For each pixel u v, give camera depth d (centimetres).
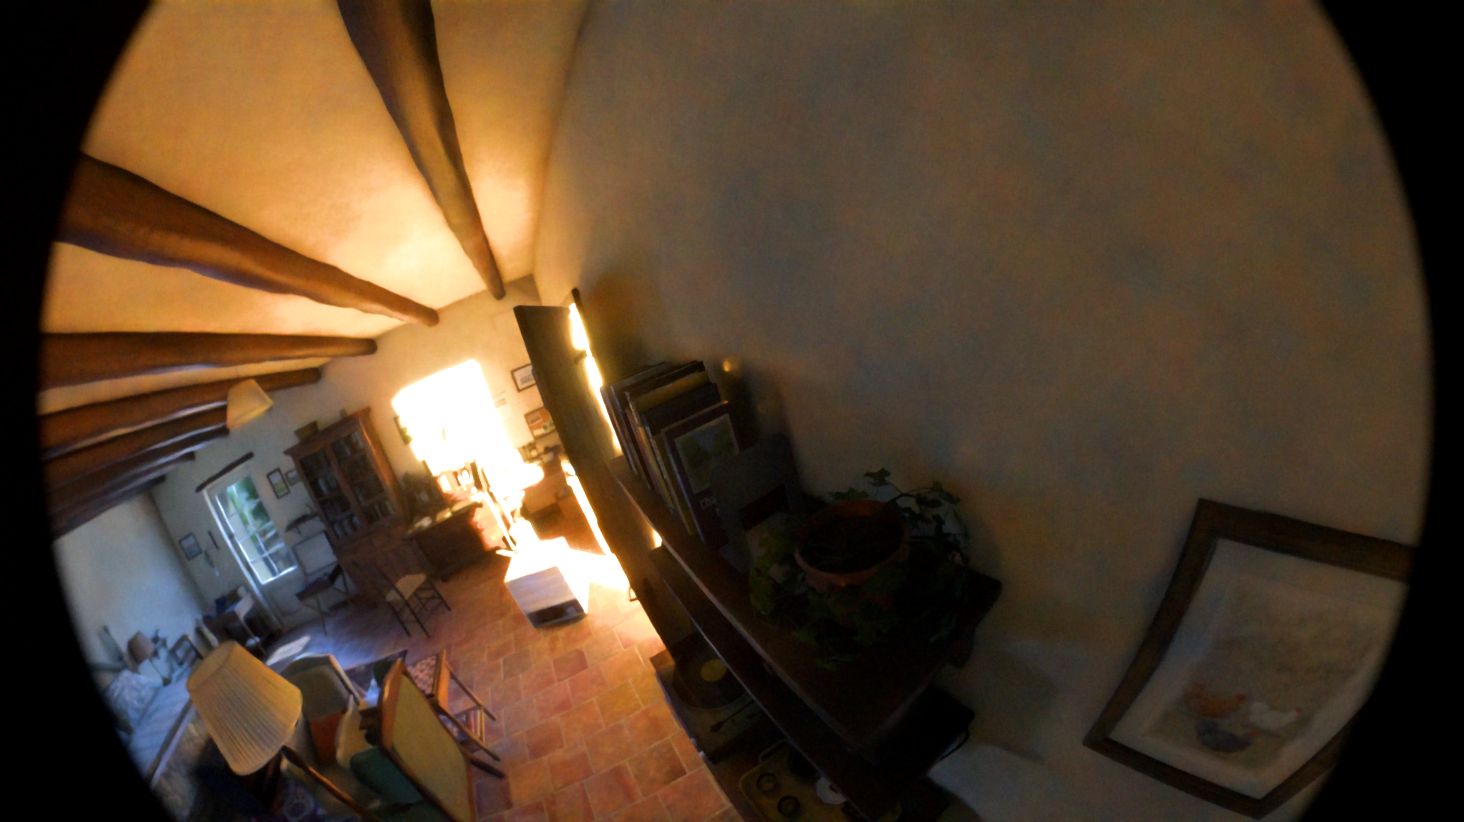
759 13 33.3
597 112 83.2
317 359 261.1
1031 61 16.8
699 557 57.6
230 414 110.4
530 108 102.3
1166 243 14.7
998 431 31.9
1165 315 16.3
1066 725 29.4
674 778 135.3
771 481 52.2
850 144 33.5
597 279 139.4
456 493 369.0
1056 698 30.8
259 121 33.9
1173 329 16.0
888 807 35.7
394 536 318.2
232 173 37.9
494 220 194.3
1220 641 13.1
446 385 373.8
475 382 391.1
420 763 84.4
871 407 46.1
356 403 317.6
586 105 88.0
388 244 145.6
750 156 46.2
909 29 22.6
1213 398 14.2
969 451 35.6
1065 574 28.4
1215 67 6.6
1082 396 23.8
